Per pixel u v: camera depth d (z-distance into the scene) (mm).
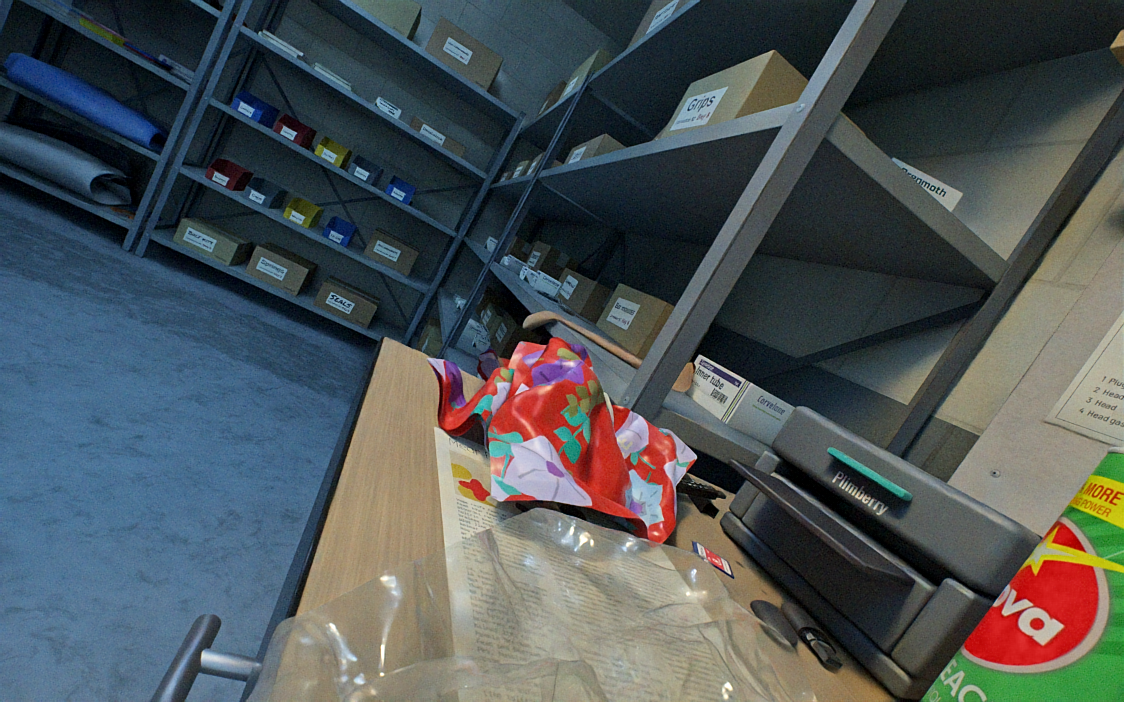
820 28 1002
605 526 327
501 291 3627
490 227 3539
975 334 709
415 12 2745
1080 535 190
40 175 2571
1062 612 183
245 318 2690
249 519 1411
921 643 307
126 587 1063
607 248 2109
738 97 826
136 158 2961
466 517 250
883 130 1085
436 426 336
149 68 2506
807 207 797
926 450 729
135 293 2302
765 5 1023
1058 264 688
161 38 2839
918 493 338
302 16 2962
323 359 2726
